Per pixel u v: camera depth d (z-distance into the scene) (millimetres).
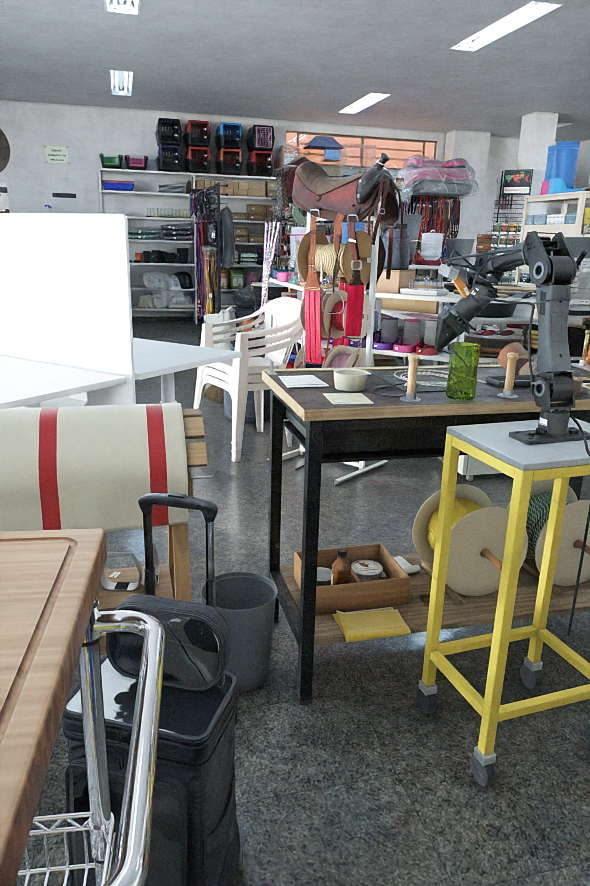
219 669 1174
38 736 449
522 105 8284
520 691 1927
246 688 1886
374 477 3655
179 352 3128
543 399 1489
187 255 9656
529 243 1502
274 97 8236
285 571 2170
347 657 2062
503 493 3473
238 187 9557
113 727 1112
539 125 8665
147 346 3273
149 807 509
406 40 5780
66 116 9064
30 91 8296
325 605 1918
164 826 1118
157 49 6279
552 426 1494
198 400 4191
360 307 3306
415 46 5948
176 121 8969
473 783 1592
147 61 6718
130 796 513
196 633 1176
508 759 1670
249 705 1837
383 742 1715
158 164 9200
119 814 1136
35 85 7953
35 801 432
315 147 9929
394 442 1745
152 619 749
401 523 3063
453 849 1416
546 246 1535
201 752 1088
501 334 4023
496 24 5339
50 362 2811
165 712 1206
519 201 9065
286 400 1727
